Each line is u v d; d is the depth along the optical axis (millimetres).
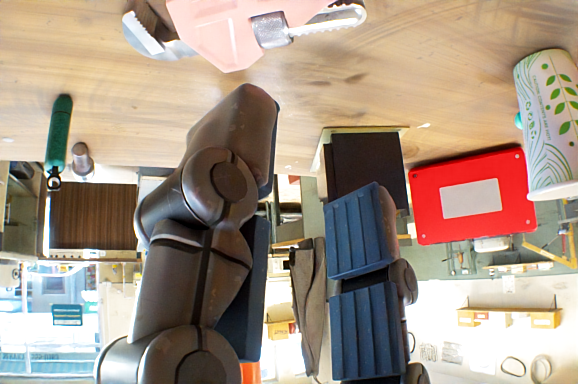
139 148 394
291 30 175
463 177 464
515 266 4160
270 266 5479
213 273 51
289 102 306
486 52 222
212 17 158
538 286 3947
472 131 388
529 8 168
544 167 204
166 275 51
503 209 428
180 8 150
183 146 401
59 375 4206
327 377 1789
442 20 190
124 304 4755
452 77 262
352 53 231
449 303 5416
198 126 81
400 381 79
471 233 456
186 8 151
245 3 150
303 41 216
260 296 54
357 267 100
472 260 4746
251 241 59
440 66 246
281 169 526
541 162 207
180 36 169
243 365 267
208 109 309
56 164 236
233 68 199
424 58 236
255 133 70
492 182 438
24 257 2256
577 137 184
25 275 4324
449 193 476
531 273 4072
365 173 368
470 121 357
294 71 254
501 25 189
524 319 4081
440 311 5581
